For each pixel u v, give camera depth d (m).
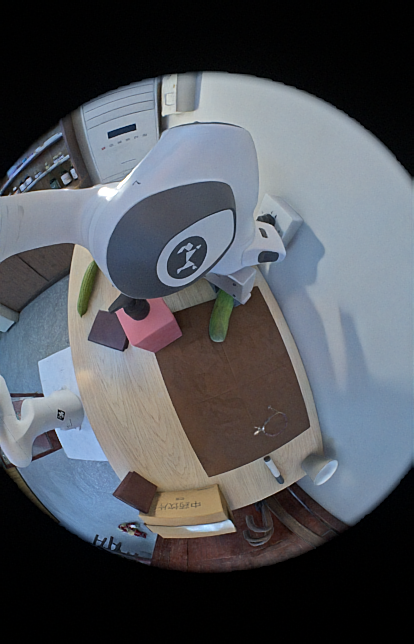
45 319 1.087
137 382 0.308
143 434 0.274
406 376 0.070
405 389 0.067
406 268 0.059
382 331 0.121
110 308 0.166
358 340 0.171
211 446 0.276
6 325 0.828
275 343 0.350
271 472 0.253
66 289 1.196
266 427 0.293
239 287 0.233
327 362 0.256
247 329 0.355
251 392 0.316
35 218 0.051
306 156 0.105
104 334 0.311
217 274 0.250
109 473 0.738
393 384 0.095
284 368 0.334
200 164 0.062
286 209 0.197
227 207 0.080
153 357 0.326
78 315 0.339
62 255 0.984
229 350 0.340
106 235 0.064
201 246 0.094
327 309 0.229
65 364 0.418
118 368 0.313
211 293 0.376
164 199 0.063
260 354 0.341
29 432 0.115
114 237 0.064
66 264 1.109
